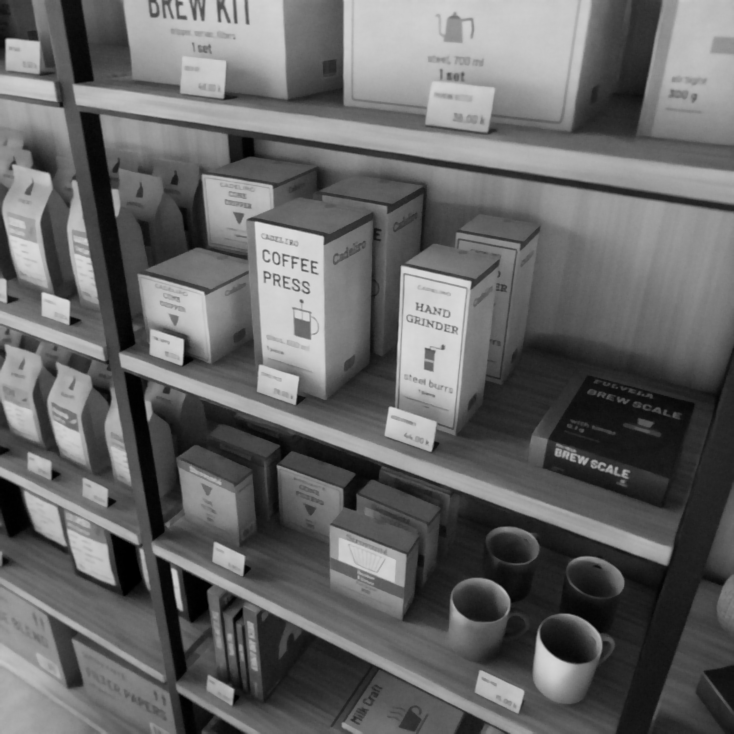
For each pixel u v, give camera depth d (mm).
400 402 874
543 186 949
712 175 541
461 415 849
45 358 1433
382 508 1086
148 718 1613
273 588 1111
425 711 1289
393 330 1033
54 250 1155
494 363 949
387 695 1315
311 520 1183
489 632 960
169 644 1327
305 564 1157
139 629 1478
